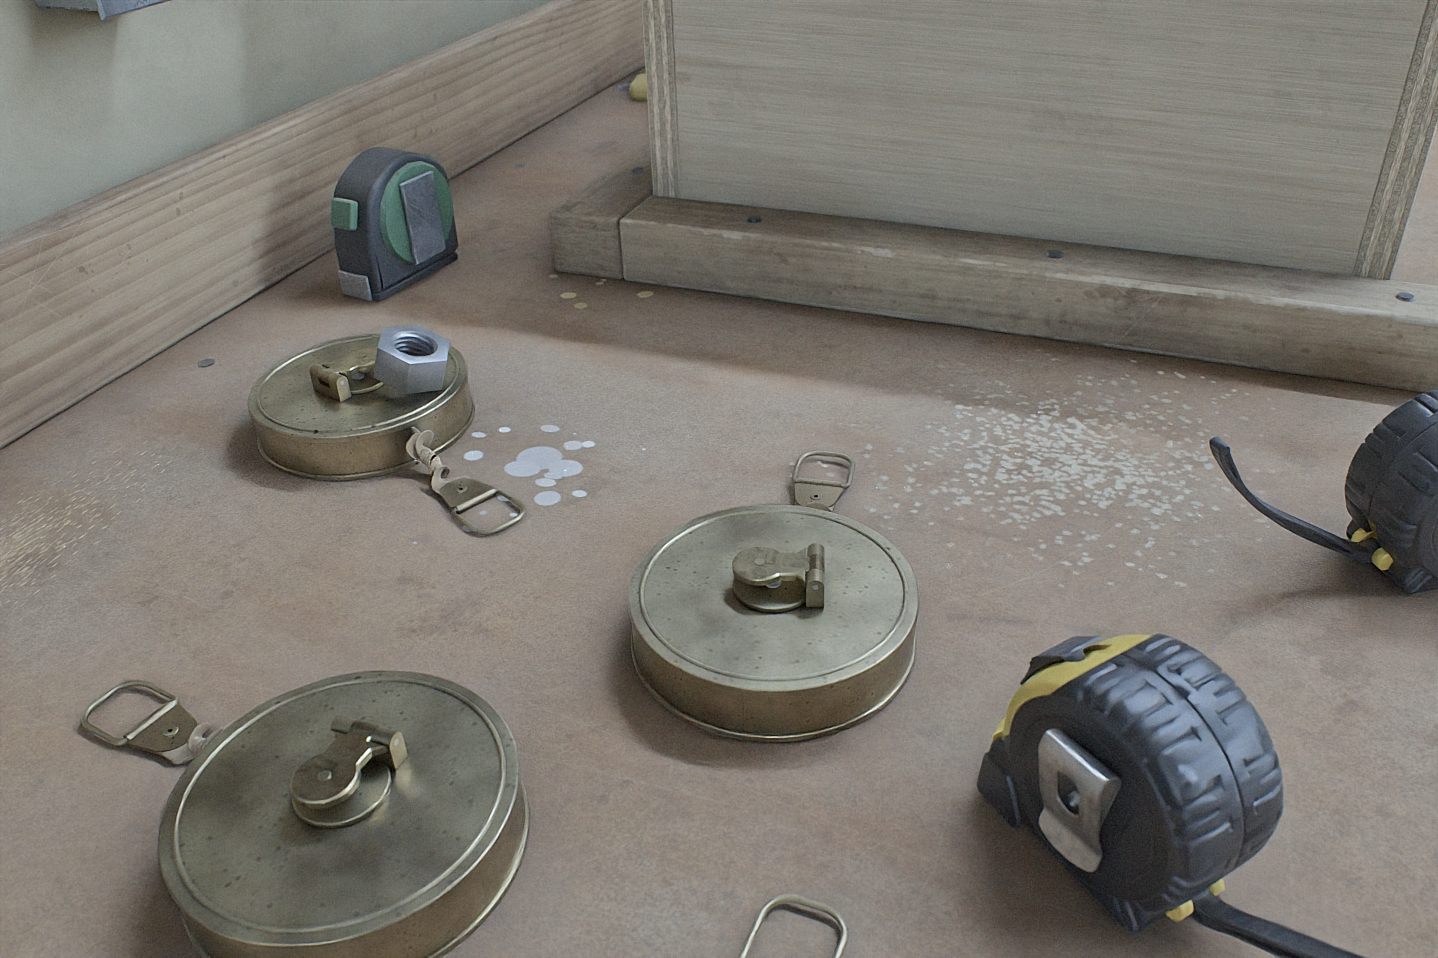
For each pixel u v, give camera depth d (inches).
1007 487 18.82
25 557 17.86
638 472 19.48
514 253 27.79
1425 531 15.43
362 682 14.03
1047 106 22.56
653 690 14.87
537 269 26.92
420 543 17.93
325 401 20.05
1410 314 20.50
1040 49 22.05
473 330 24.26
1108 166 22.75
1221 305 21.55
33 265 20.54
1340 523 17.74
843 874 12.57
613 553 17.59
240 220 25.13
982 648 15.58
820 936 11.93
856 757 14.00
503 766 12.81
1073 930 11.90
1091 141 22.61
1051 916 12.05
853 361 22.65
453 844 11.95
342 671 15.51
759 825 13.17
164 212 23.12
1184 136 21.93
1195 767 10.64
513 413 21.27
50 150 22.51
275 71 27.86
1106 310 22.42
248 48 26.90
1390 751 13.81
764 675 13.93
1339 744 13.93
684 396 21.64
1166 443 19.83
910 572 15.53
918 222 24.82
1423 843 12.66
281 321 24.91
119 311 22.52
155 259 23.13
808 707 13.96
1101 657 11.78
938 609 16.29
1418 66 19.88
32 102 21.95
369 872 11.67
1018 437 20.11
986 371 22.17
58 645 16.08
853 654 14.20
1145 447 19.74
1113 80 21.86
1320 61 20.41
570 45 37.30
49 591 17.12
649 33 24.75
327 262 27.65
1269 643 15.50
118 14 21.35
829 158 24.78
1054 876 12.47
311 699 13.80
